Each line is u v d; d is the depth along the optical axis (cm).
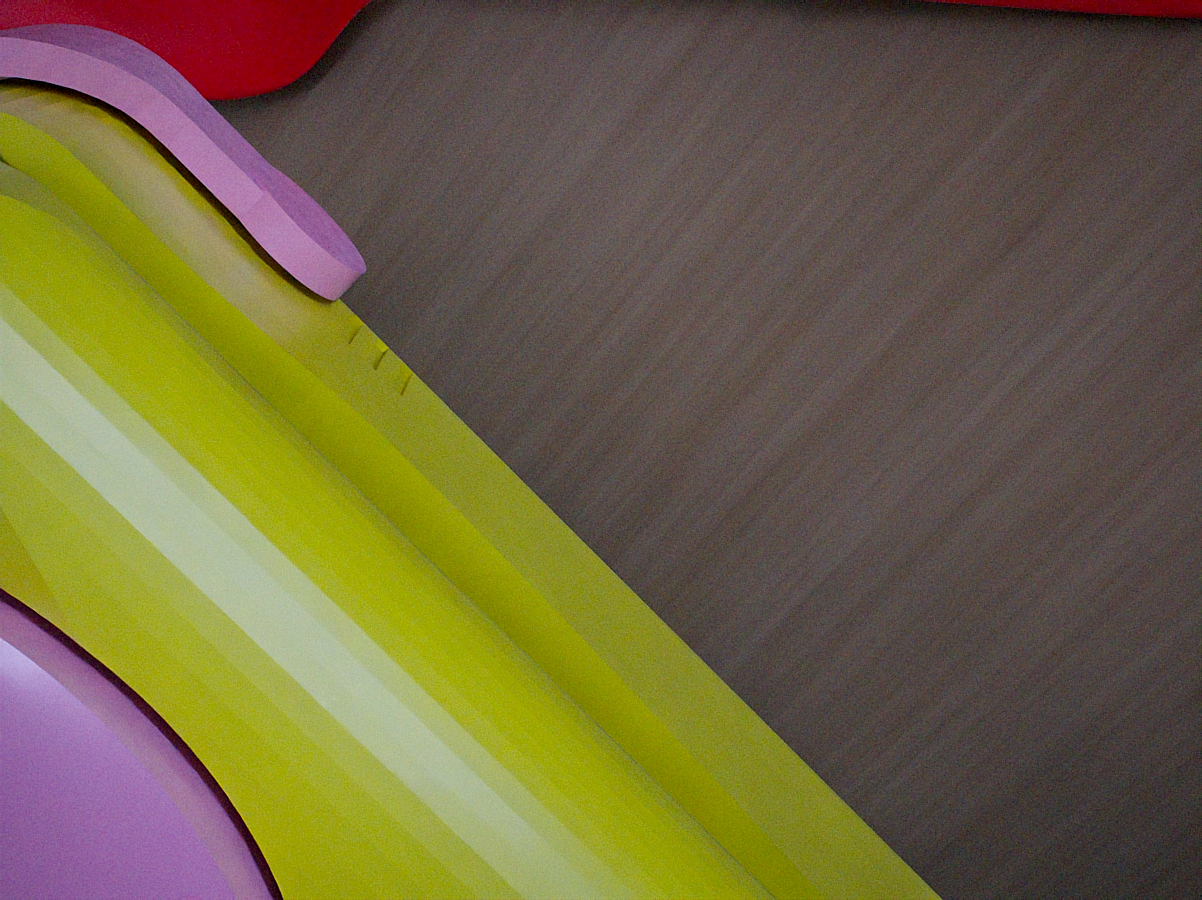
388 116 23.3
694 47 21.9
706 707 12.1
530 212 23.1
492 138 23.0
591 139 22.6
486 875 9.2
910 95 21.3
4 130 10.3
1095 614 22.4
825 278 22.2
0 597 8.9
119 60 11.5
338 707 9.1
